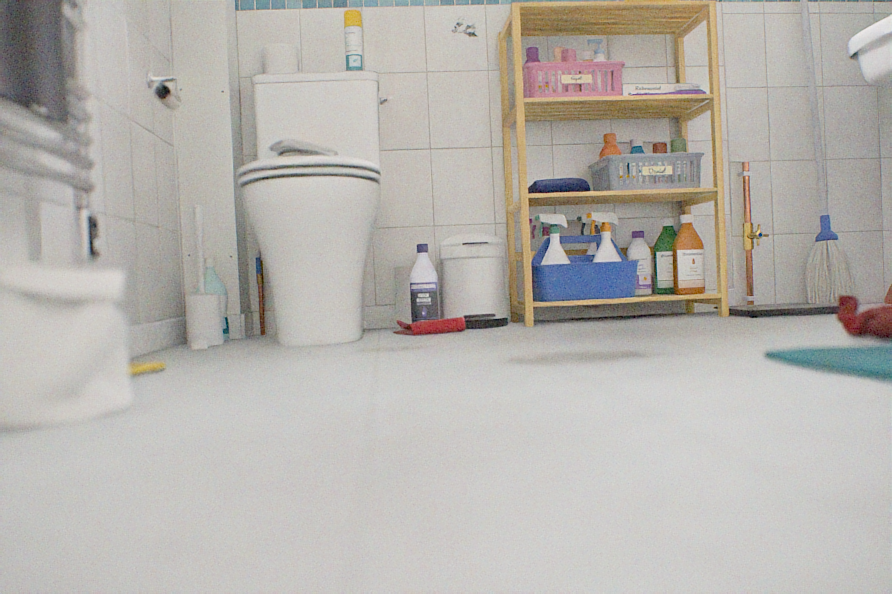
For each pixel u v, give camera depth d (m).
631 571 0.390
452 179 2.561
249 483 0.603
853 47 2.303
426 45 2.541
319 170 1.837
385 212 2.548
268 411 0.950
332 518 0.503
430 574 0.399
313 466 0.651
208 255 2.350
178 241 2.298
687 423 0.757
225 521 0.506
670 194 2.360
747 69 2.624
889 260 2.683
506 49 2.561
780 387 0.948
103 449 0.758
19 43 1.091
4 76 1.057
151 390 1.203
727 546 0.417
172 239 2.232
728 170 2.632
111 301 0.933
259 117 2.327
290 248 1.914
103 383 0.982
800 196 2.652
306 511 0.521
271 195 1.861
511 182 2.530
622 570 0.392
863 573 0.370
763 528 0.443
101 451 0.748
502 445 0.699
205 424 0.877
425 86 2.545
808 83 2.582
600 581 0.379
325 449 0.716
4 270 0.950
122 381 1.012
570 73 2.307
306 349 1.849
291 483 0.597
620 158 2.323
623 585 0.373
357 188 1.912
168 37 2.277
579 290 2.327
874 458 0.585
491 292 2.320
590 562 0.405
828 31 2.642
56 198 1.437
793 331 1.720
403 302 2.431
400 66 2.537
